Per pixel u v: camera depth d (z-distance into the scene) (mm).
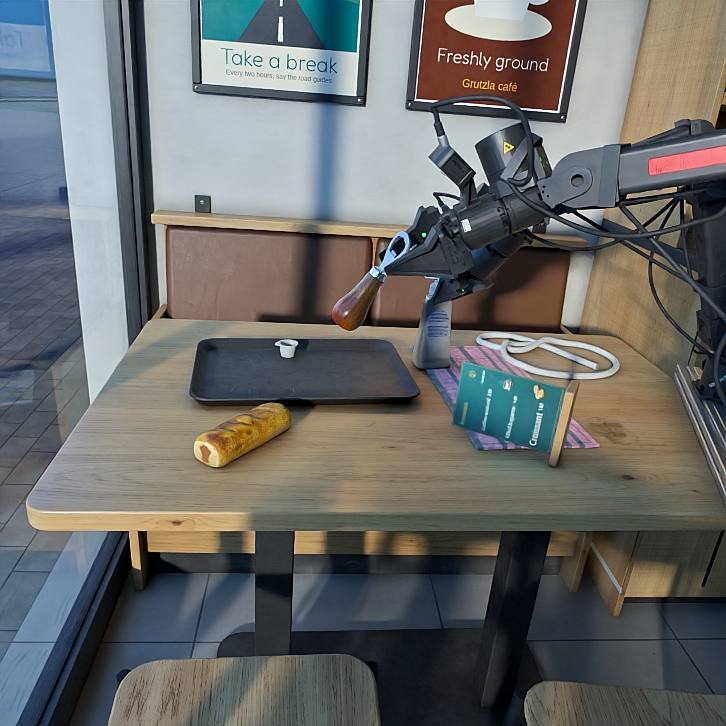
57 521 710
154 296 1782
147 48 1538
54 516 707
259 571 1145
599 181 681
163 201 1682
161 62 1552
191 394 958
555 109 1655
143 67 1553
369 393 1047
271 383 1054
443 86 1612
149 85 1570
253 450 859
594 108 1674
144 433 879
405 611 1606
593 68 1634
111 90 1523
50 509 707
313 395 1024
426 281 1760
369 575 1720
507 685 1328
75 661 1275
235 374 1077
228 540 1595
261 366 1117
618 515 786
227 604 1582
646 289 1541
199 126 1616
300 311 1753
